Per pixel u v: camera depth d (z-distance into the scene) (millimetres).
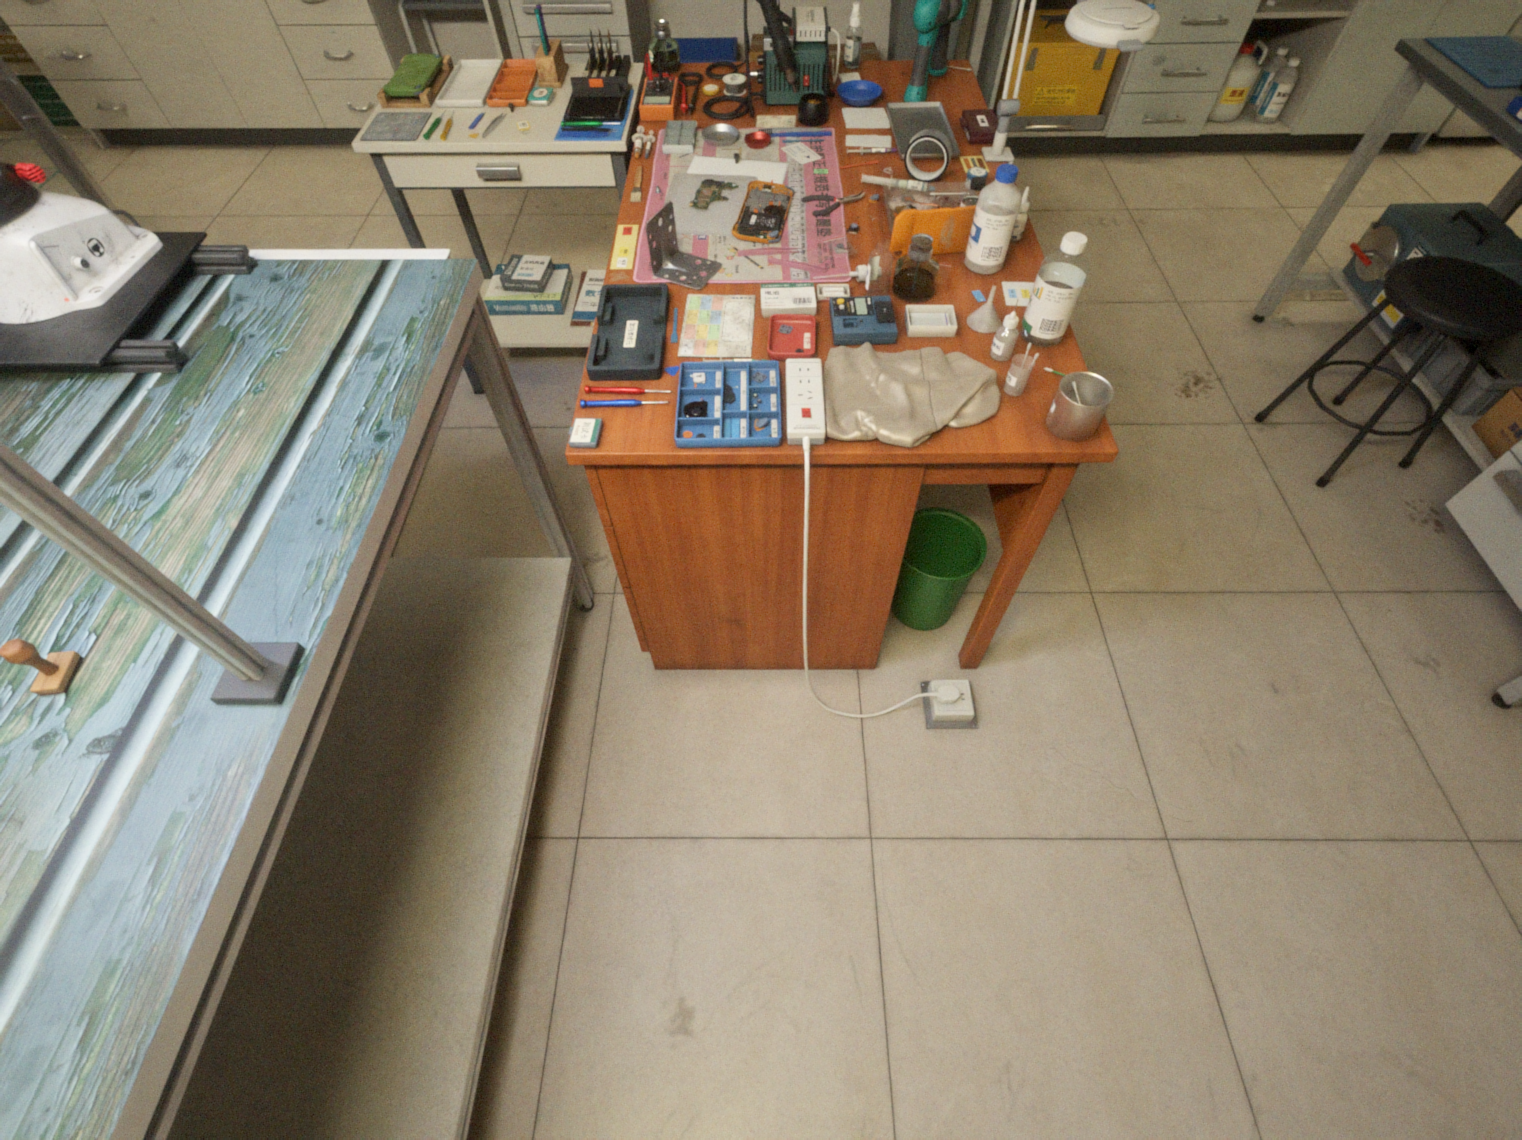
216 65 2916
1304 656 1702
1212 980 1323
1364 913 1385
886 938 1367
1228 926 1374
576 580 1677
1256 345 2355
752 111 1654
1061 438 1071
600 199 2926
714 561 1338
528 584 1561
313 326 981
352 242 2764
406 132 1652
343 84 2967
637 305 1266
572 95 1726
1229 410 2182
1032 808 1504
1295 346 2349
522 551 1903
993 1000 1307
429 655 1463
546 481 1434
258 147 3203
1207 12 2639
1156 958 1344
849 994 1315
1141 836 1469
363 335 969
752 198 1452
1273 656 1702
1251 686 1658
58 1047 511
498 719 1381
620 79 1728
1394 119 1910
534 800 1524
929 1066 1252
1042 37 2773
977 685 1667
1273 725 1604
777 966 1342
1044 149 3085
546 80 1773
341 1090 1052
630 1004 1309
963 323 1234
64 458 842
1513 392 1773
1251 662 1694
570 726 1619
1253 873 1427
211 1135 1025
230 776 622
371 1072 1064
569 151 1638
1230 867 1434
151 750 636
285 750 650
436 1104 1042
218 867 579
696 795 1526
